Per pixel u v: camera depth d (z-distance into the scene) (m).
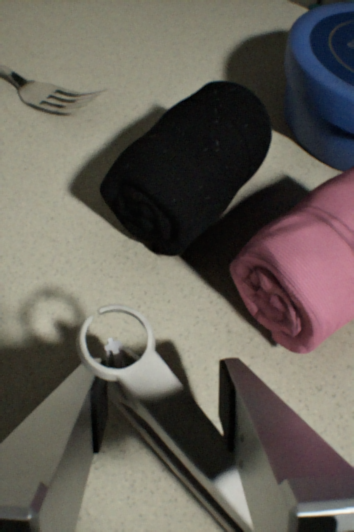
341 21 0.304
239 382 0.167
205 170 0.238
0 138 0.321
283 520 0.091
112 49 0.376
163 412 0.170
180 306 0.253
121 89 0.348
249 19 0.402
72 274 0.263
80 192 0.294
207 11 0.408
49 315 0.250
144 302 0.254
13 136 0.322
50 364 0.236
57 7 0.415
